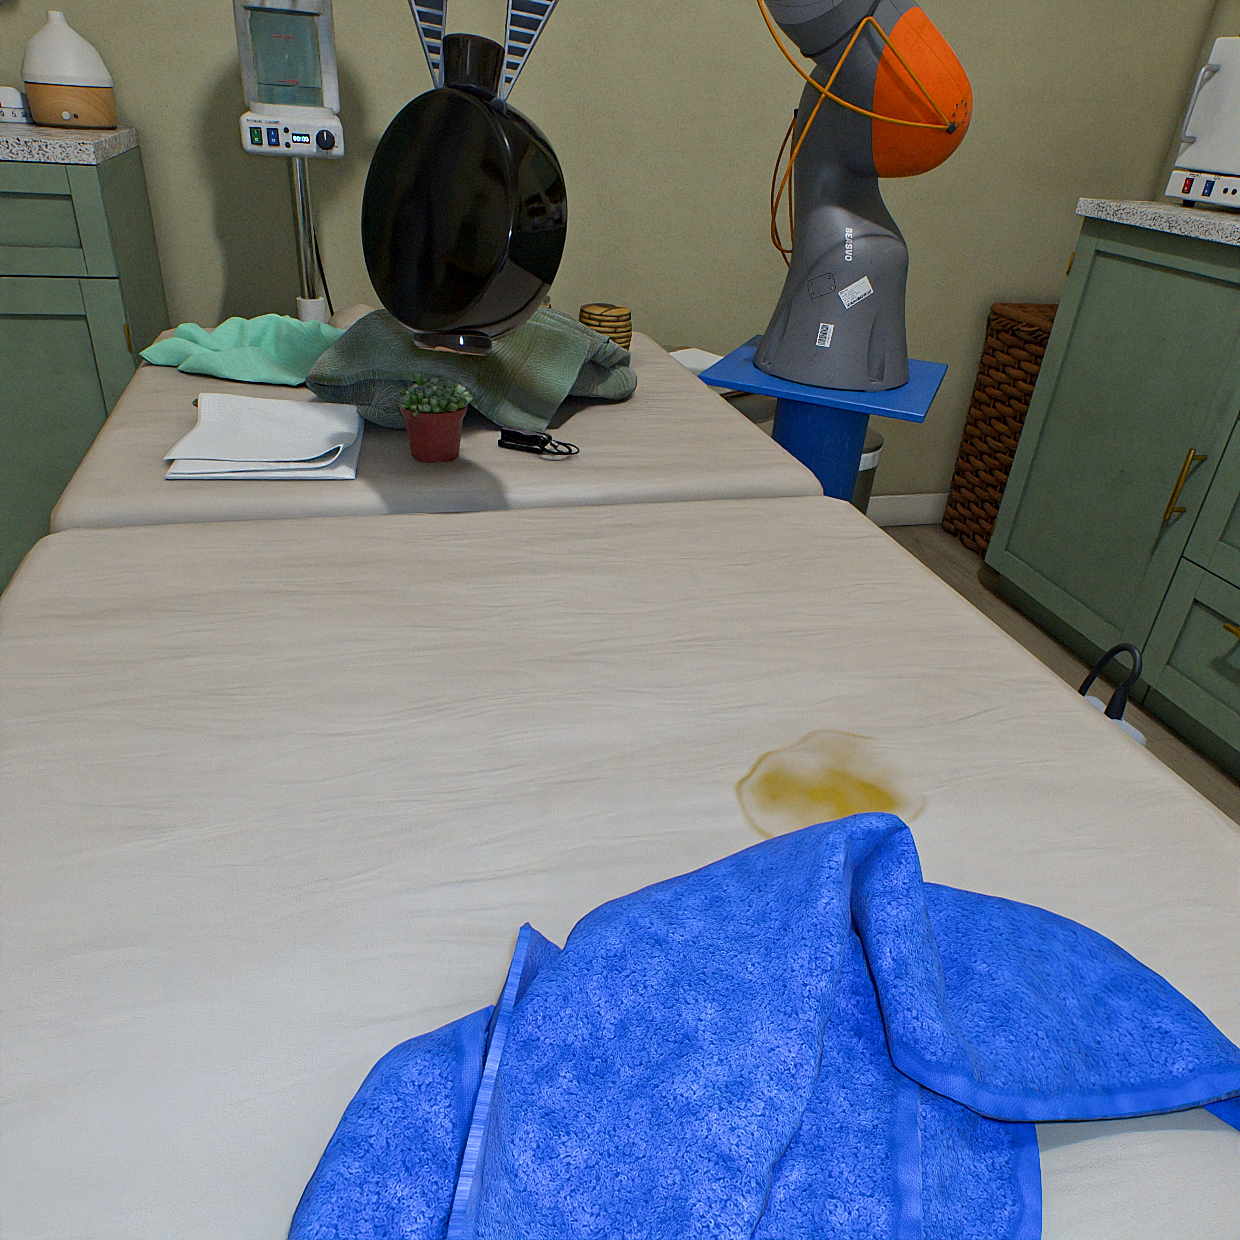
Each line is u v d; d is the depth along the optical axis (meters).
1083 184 2.253
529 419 0.991
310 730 0.519
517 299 0.689
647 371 1.235
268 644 0.593
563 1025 0.335
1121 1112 0.340
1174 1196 0.326
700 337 2.183
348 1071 0.345
